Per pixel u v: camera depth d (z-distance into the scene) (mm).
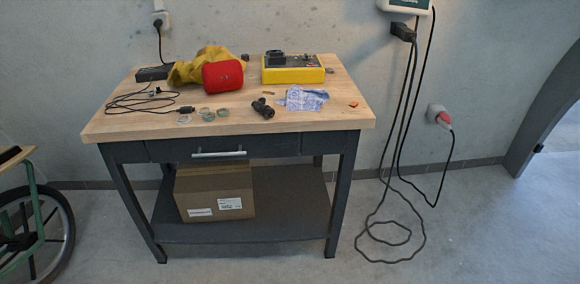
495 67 1441
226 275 1286
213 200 1221
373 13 1223
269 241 1248
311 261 1369
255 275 1297
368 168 1795
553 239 1404
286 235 1261
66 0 1005
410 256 1373
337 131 930
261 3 1153
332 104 930
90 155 1499
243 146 920
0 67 1139
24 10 1016
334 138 945
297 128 865
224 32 1210
